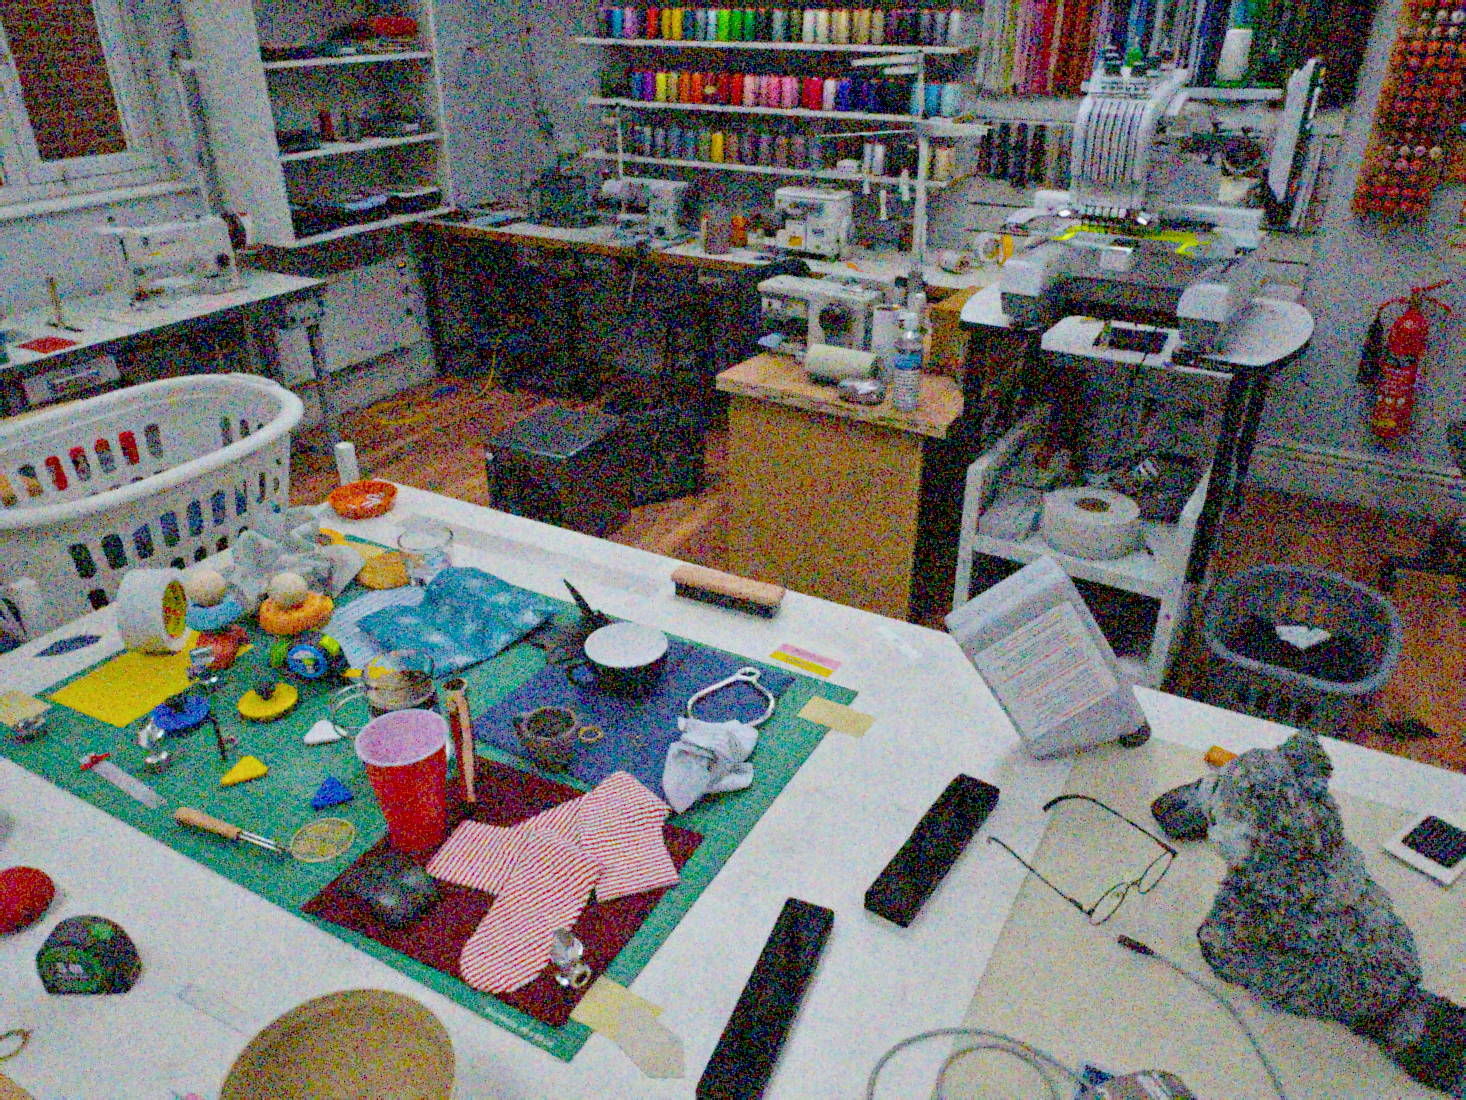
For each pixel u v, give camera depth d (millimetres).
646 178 4912
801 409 3013
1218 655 2619
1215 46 3590
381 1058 832
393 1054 831
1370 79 3450
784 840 1112
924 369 3155
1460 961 972
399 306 4863
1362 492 3940
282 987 949
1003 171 4088
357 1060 831
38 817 1144
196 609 1365
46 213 3553
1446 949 984
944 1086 861
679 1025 914
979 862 1084
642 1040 899
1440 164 3419
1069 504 2757
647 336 5259
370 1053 831
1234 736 1267
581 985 922
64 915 1023
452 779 1192
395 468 4287
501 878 1052
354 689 1348
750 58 4439
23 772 1210
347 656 1412
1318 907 883
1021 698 1174
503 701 1322
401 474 4234
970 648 1138
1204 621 2753
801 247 4155
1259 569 2991
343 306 4583
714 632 1472
